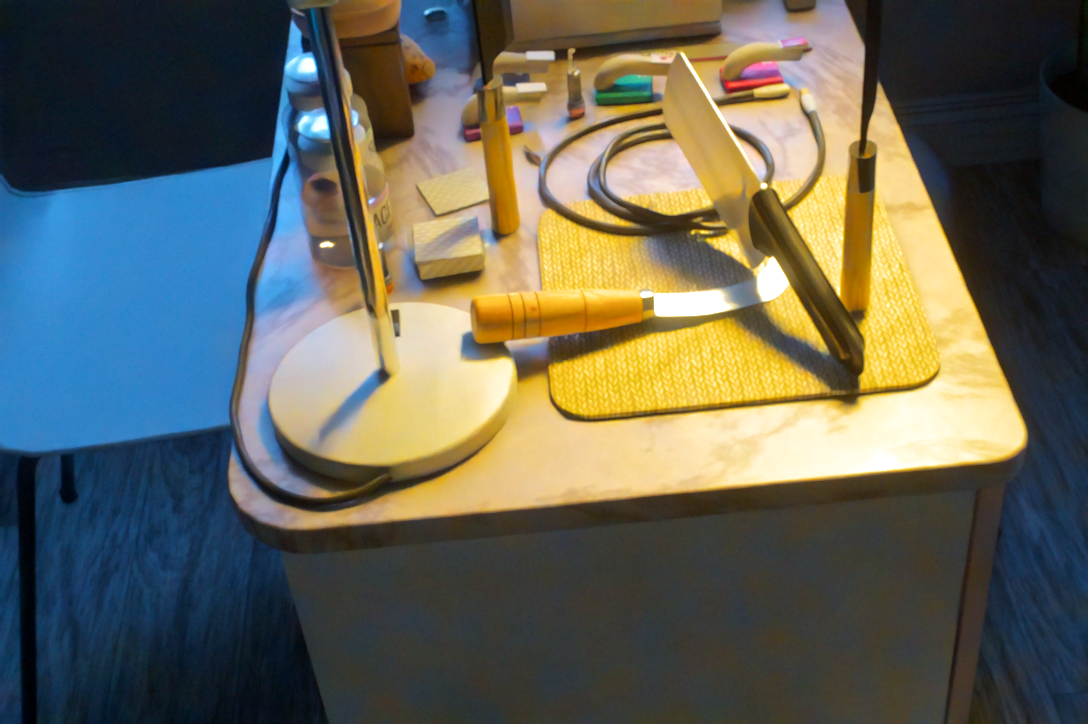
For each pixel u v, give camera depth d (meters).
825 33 1.397
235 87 2.383
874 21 0.966
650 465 1.004
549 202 1.234
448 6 1.493
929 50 2.411
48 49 2.323
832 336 1.033
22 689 1.738
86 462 2.181
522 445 1.028
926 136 2.496
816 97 1.318
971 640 1.133
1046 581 1.883
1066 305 2.265
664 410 1.039
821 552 1.058
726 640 1.114
